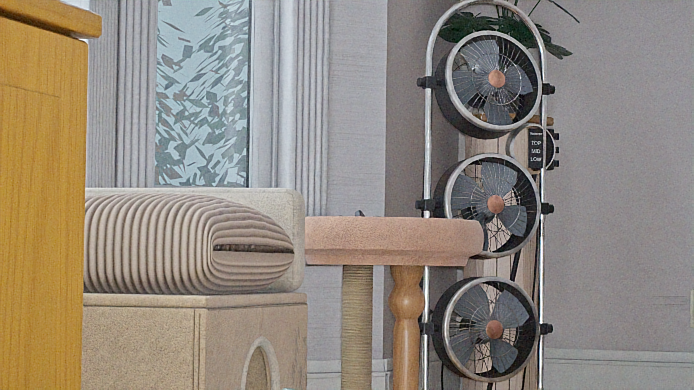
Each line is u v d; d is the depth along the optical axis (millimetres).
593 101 5107
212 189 3457
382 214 4377
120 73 4020
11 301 1560
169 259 2955
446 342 4221
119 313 2955
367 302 3668
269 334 3230
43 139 1622
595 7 5119
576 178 5112
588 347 5078
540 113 4393
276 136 4307
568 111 5128
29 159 1594
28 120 1592
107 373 2957
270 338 3236
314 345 4270
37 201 1610
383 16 4396
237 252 3071
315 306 4274
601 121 5098
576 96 5123
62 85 1668
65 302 1675
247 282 3161
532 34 4395
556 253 5119
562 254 5114
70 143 1685
